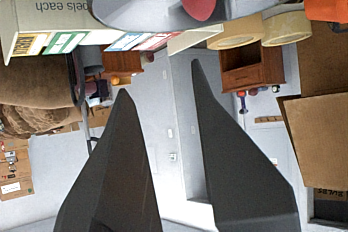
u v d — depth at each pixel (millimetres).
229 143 87
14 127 3227
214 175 84
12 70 1849
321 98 617
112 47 451
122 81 2466
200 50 3945
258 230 74
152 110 4175
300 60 718
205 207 3628
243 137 85
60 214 115
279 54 2359
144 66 4122
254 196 74
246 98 2847
